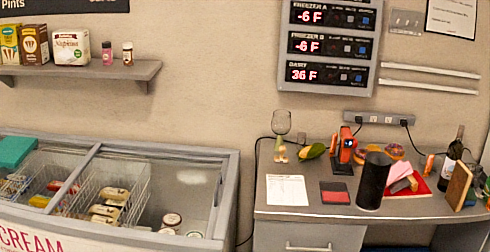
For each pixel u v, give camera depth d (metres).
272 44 1.721
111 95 1.915
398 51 1.659
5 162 1.662
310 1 1.541
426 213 1.345
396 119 1.763
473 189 1.411
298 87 1.701
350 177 1.583
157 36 1.764
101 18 1.755
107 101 1.932
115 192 1.834
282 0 1.591
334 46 1.593
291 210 1.388
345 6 1.522
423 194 1.439
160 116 1.932
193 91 1.857
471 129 1.761
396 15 1.589
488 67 1.612
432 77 1.684
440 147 1.818
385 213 1.361
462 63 1.631
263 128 1.895
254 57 1.755
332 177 1.584
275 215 1.380
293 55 1.644
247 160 1.979
